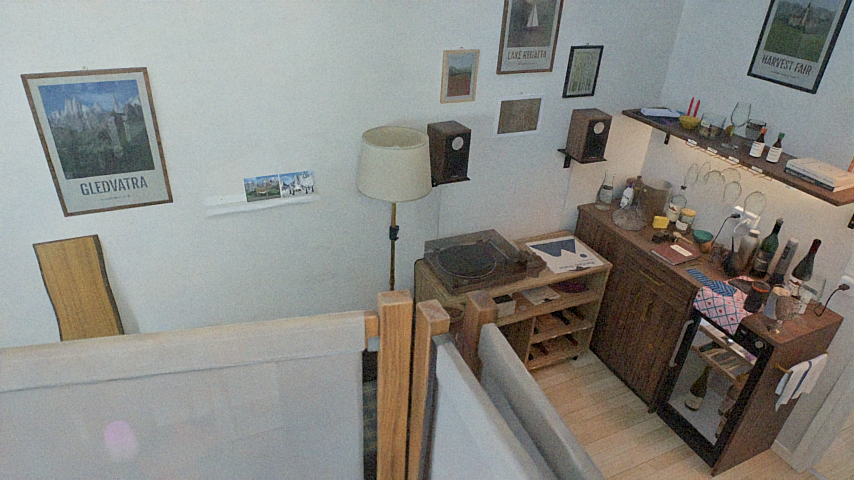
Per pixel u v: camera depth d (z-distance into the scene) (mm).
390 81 2324
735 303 2341
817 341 2282
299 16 2044
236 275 2471
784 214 2484
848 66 2128
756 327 2206
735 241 2748
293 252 2538
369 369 2413
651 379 2825
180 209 2215
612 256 2981
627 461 2632
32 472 726
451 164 2421
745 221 2608
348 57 2198
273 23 2018
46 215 2008
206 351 679
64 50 1783
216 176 2211
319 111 2259
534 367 3068
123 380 684
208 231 2312
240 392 741
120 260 2212
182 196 2192
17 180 1910
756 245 2515
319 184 2423
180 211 2219
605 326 3101
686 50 2824
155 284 2328
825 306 2247
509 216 2998
